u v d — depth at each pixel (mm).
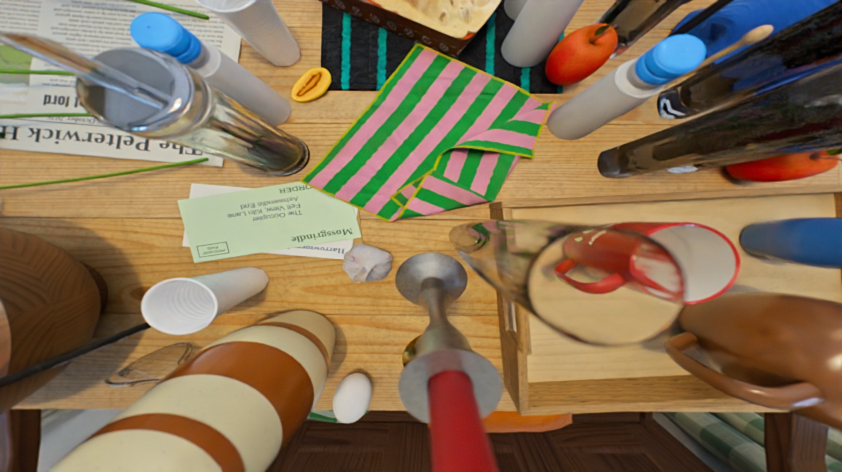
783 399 143
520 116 235
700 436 484
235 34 244
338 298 250
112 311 250
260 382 140
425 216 250
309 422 547
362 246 223
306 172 250
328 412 463
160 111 117
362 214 250
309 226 243
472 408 74
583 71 209
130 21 245
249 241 243
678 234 178
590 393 223
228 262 250
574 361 241
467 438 63
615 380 238
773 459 338
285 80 250
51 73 219
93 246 250
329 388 250
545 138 250
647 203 241
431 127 248
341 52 246
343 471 443
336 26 246
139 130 120
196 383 129
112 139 245
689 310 228
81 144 245
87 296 199
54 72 219
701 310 216
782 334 165
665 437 510
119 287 250
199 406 118
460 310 250
